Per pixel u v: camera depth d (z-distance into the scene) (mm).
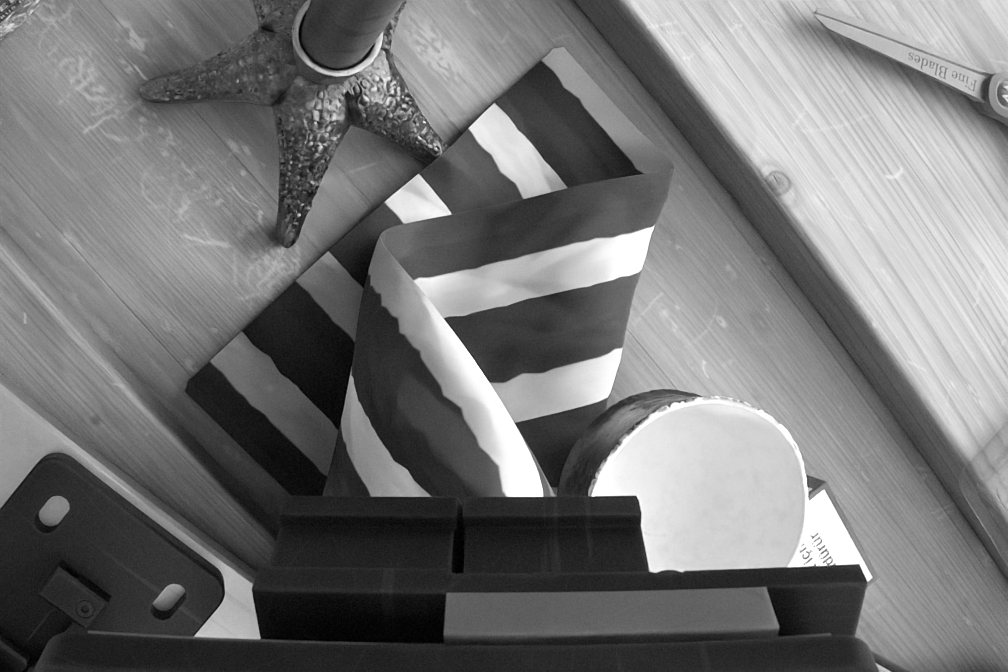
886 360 423
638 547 142
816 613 130
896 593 468
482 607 126
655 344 428
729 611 124
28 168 361
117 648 117
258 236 385
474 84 403
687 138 422
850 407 455
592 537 145
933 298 423
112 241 371
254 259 385
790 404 446
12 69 357
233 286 383
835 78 406
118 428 341
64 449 322
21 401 319
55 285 366
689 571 132
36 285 333
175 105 374
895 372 424
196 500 349
